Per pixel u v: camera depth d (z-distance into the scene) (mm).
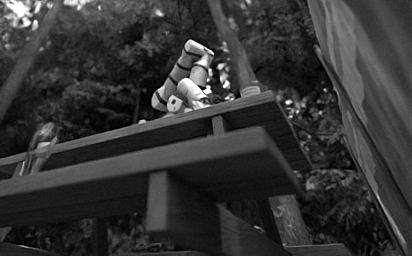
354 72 727
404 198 716
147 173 513
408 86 406
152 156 520
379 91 566
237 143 455
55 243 4751
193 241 485
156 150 524
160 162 503
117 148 1154
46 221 818
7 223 855
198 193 569
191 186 556
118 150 1167
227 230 625
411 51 345
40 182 620
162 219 440
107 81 6513
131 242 3712
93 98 6369
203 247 516
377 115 699
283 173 491
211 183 540
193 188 559
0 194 659
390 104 525
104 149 1165
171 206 464
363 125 873
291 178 520
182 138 1069
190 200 529
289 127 983
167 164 493
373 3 426
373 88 595
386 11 368
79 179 570
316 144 4714
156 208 456
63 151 1193
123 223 4341
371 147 824
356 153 1443
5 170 1381
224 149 459
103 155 1210
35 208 717
